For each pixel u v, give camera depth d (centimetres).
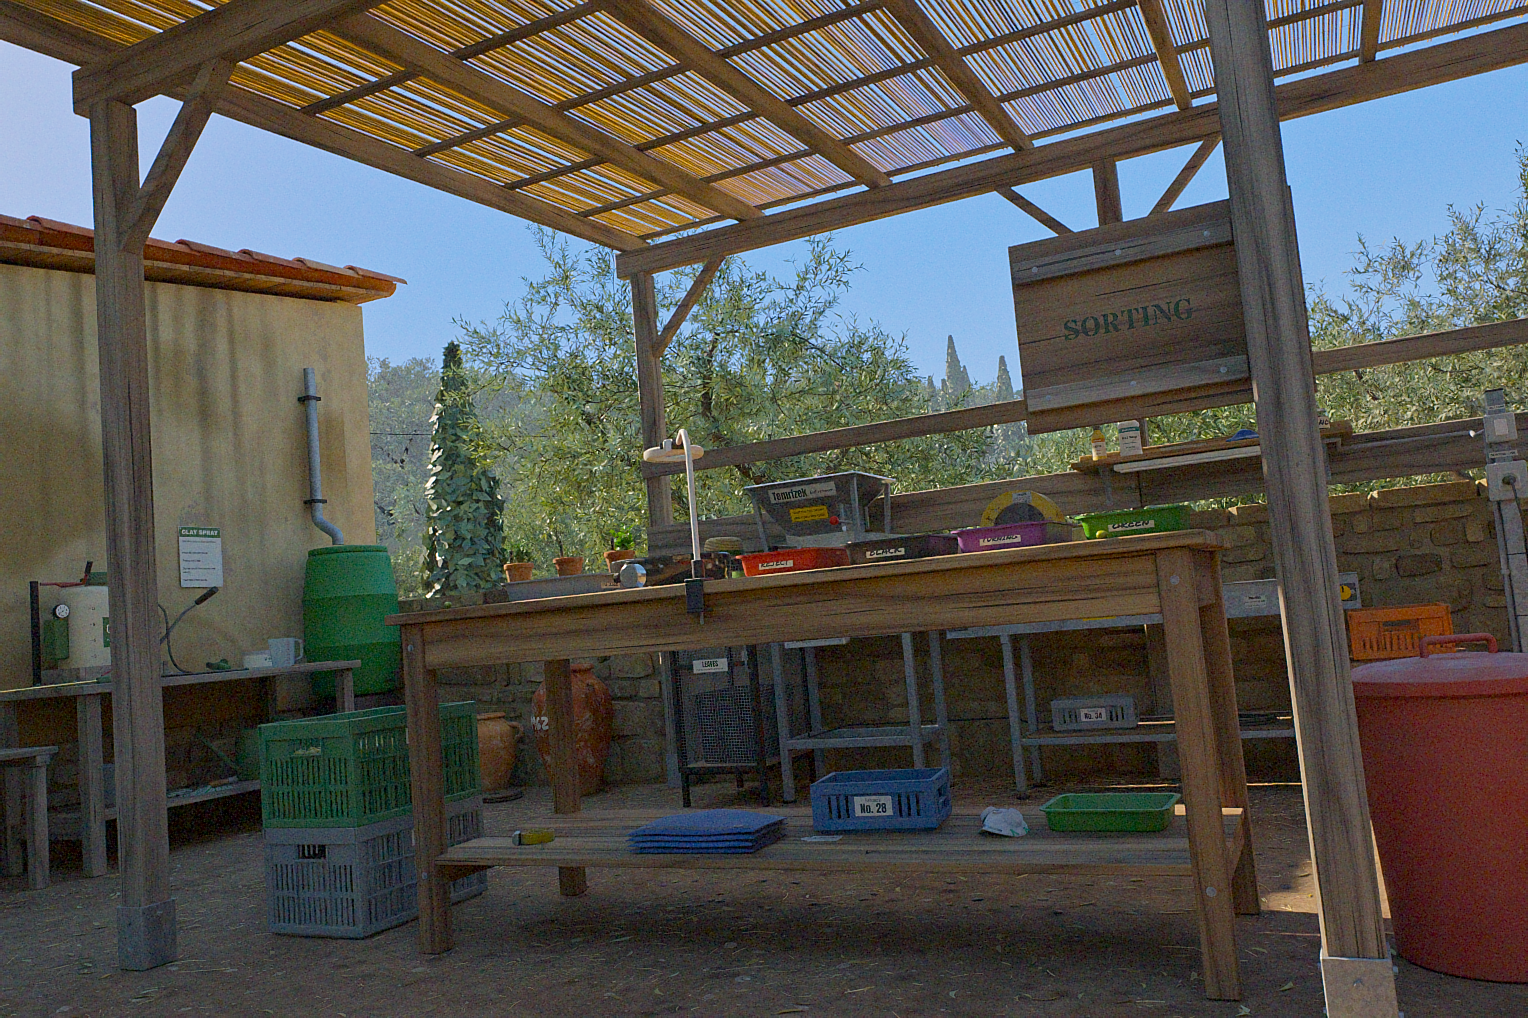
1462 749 211.1
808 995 236.7
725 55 392.4
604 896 342.0
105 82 325.0
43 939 349.9
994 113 451.7
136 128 329.5
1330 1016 182.2
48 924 371.5
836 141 483.6
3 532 497.4
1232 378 199.4
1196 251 204.4
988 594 236.0
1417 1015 198.1
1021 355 217.3
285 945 316.9
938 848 251.5
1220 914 213.3
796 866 251.5
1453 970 214.4
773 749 490.1
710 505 1066.2
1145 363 207.5
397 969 282.9
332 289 666.8
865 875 339.2
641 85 408.6
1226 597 413.9
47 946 338.9
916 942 267.0
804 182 545.6
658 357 578.5
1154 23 384.1
